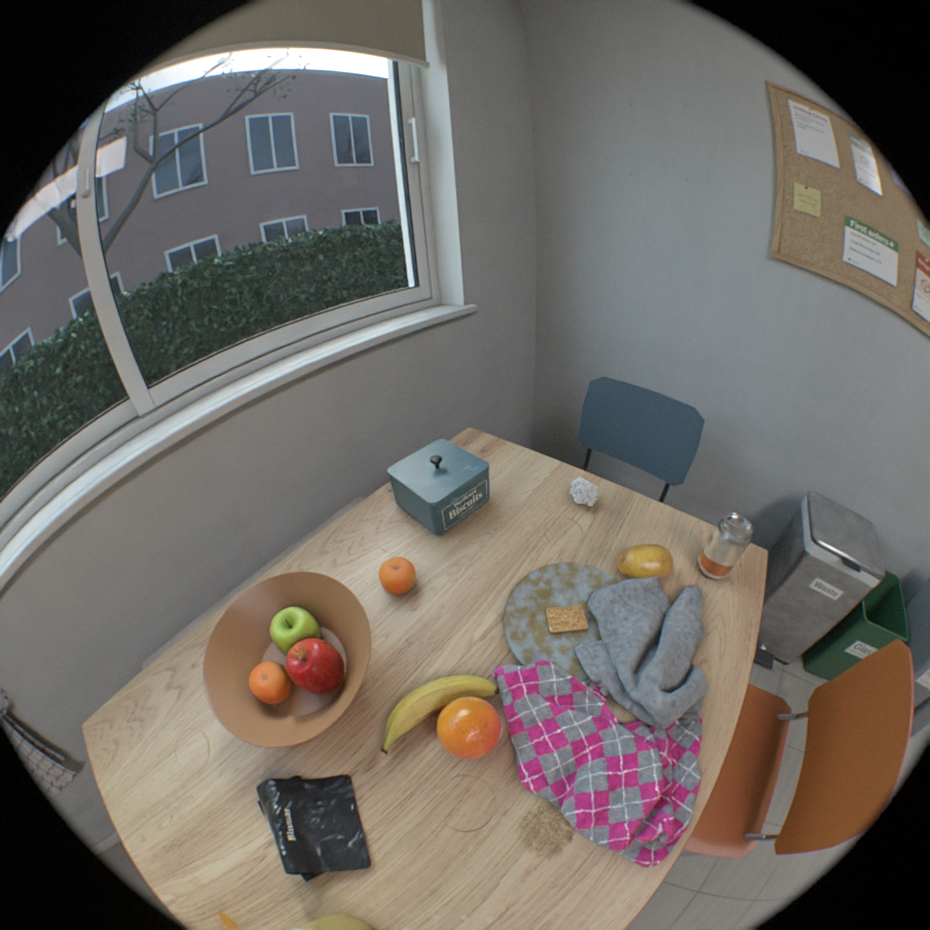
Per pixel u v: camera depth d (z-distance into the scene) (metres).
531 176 0.934
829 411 0.717
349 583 0.556
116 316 0.375
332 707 0.362
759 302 0.735
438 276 0.969
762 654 0.921
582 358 1.288
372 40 0.345
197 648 0.442
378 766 0.330
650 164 0.694
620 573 0.536
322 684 0.369
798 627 0.801
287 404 0.673
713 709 0.335
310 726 0.330
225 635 0.409
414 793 0.304
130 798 0.200
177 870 0.136
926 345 0.324
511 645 0.438
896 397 0.497
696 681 0.331
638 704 0.347
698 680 0.334
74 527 0.357
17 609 0.231
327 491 0.851
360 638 0.422
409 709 0.361
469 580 0.552
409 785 0.312
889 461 0.587
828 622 0.700
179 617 0.592
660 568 0.484
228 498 0.632
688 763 0.277
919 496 0.503
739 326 0.822
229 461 0.608
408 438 1.022
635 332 1.084
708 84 0.374
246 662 0.411
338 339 0.775
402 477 0.631
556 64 0.583
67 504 0.330
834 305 0.555
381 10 0.271
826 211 0.406
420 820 0.277
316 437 0.766
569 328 1.250
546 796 0.285
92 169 0.160
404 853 0.243
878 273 0.372
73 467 0.385
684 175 0.653
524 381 1.442
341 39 0.301
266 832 0.239
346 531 0.654
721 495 1.163
